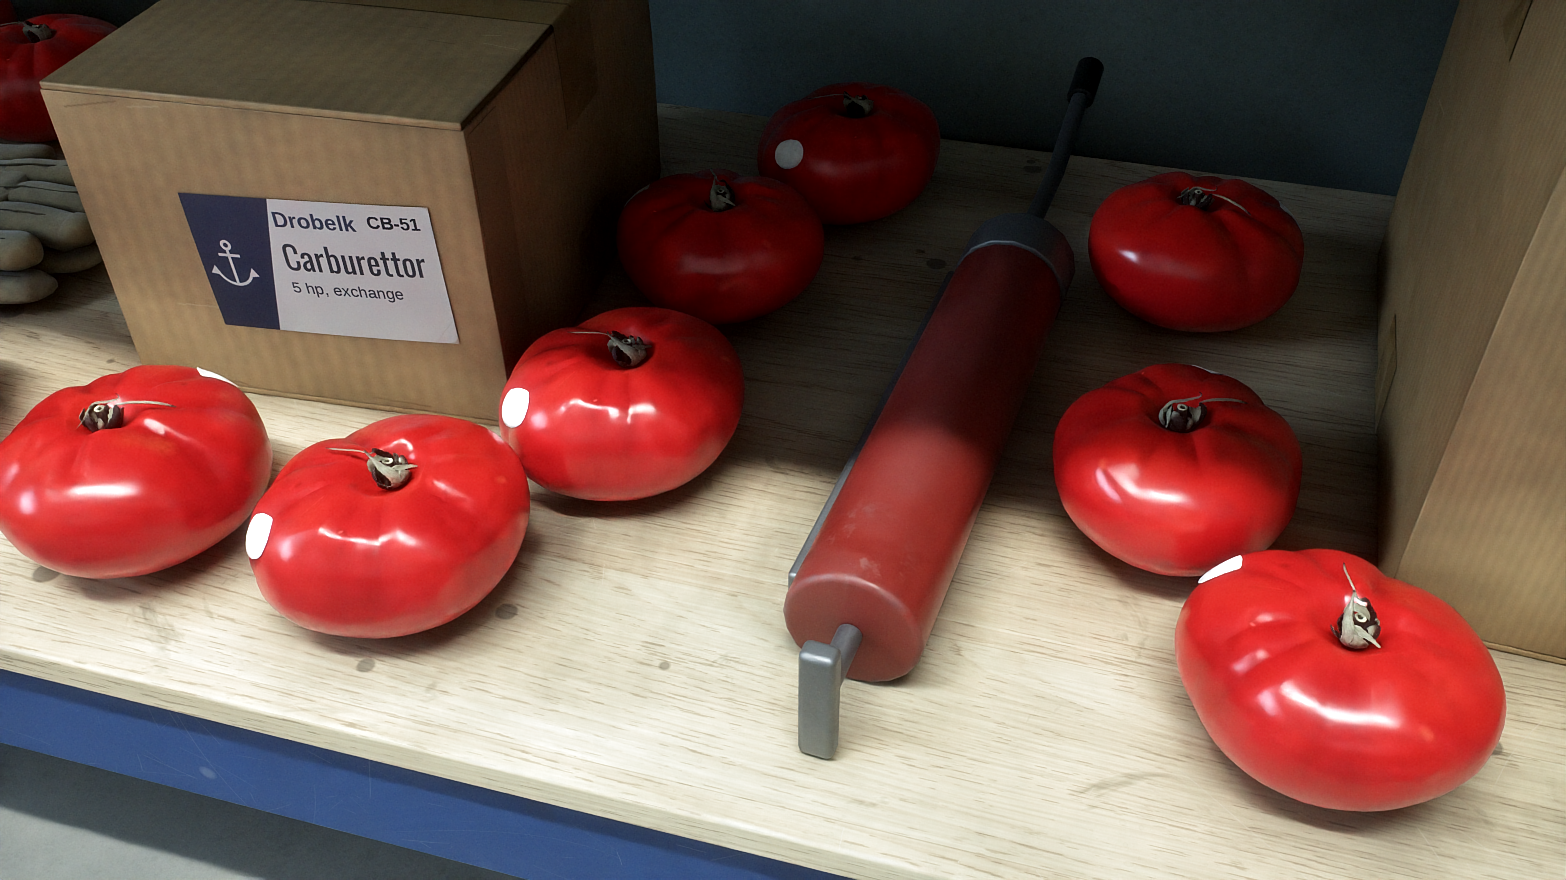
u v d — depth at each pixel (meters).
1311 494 0.610
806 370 0.683
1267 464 0.532
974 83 0.921
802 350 0.697
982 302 0.629
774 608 0.555
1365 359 0.691
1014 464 0.626
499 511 0.520
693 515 0.599
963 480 0.547
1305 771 0.444
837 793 0.485
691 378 0.575
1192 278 0.660
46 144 0.874
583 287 0.715
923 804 0.481
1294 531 0.591
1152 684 0.524
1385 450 0.606
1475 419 0.479
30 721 0.587
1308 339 0.705
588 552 0.581
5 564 0.575
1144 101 0.897
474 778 0.502
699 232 0.666
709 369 0.579
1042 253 0.670
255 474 0.563
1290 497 0.539
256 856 0.747
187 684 0.524
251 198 0.589
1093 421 0.554
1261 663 0.455
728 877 0.511
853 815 0.478
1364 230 0.791
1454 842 0.469
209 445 0.547
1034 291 0.649
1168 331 0.711
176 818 0.766
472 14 0.631
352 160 0.568
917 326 0.714
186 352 0.658
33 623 0.548
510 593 0.562
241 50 0.600
